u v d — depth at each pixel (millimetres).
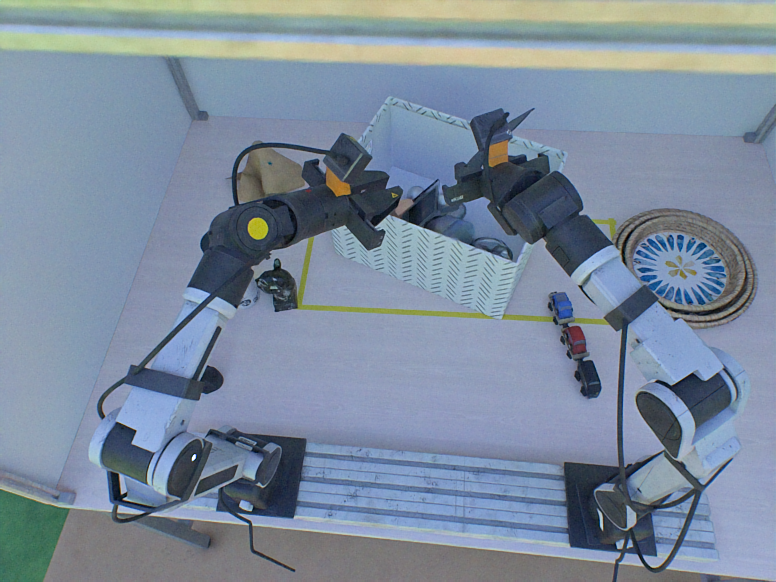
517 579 1607
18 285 890
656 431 605
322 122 1450
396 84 1332
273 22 142
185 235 1287
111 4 137
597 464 1000
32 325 927
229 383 1103
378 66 1294
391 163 1354
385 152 1283
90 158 1053
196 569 1653
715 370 572
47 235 949
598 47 135
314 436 1044
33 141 904
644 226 1190
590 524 905
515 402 1061
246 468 797
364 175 760
